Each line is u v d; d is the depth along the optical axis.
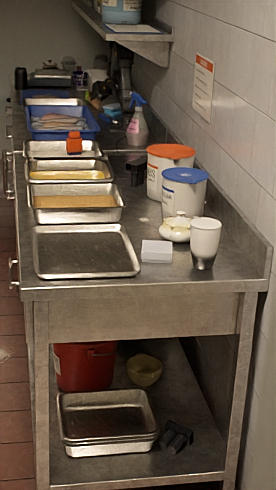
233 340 2.374
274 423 0.565
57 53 4.855
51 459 2.294
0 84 4.872
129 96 3.502
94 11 3.932
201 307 2.069
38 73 4.469
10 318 3.573
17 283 2.134
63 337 2.032
